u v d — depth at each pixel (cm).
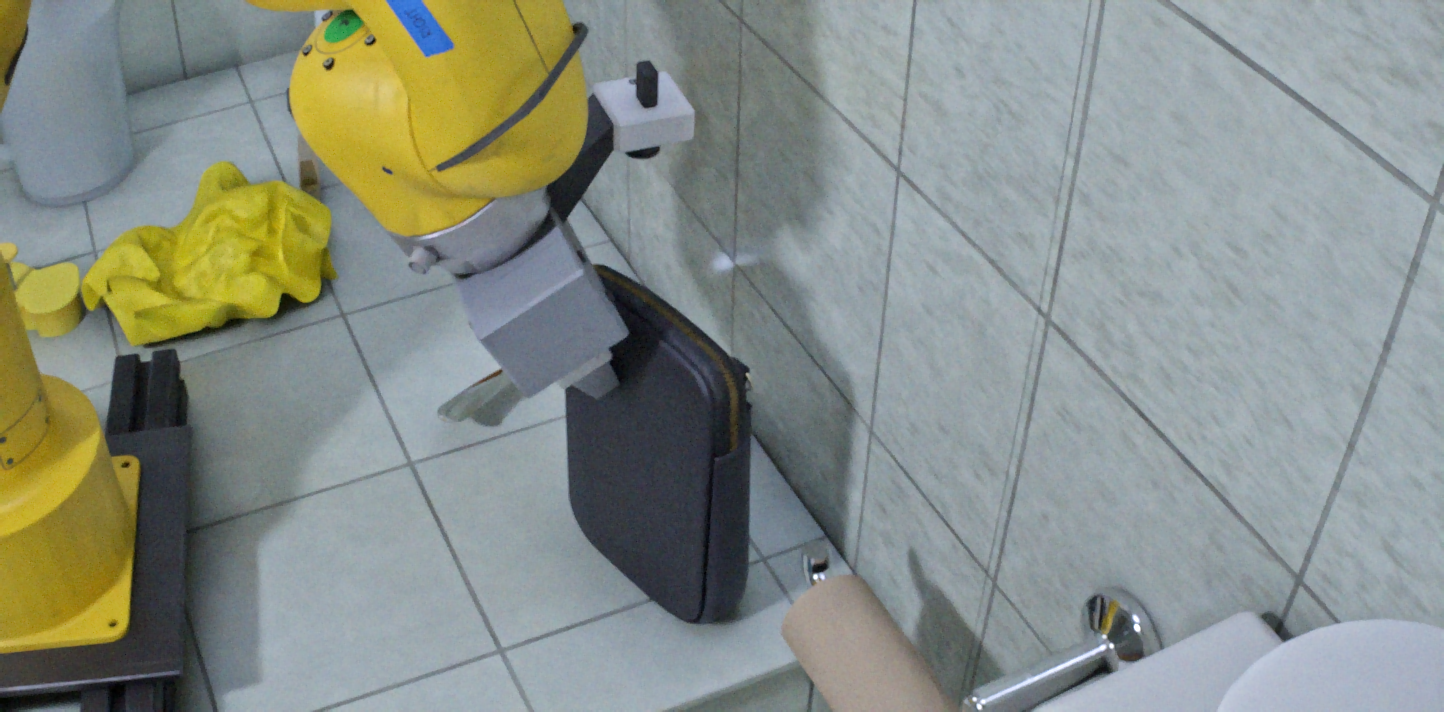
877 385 73.3
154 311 90.9
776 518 84.6
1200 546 52.7
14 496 66.6
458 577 80.6
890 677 63.0
